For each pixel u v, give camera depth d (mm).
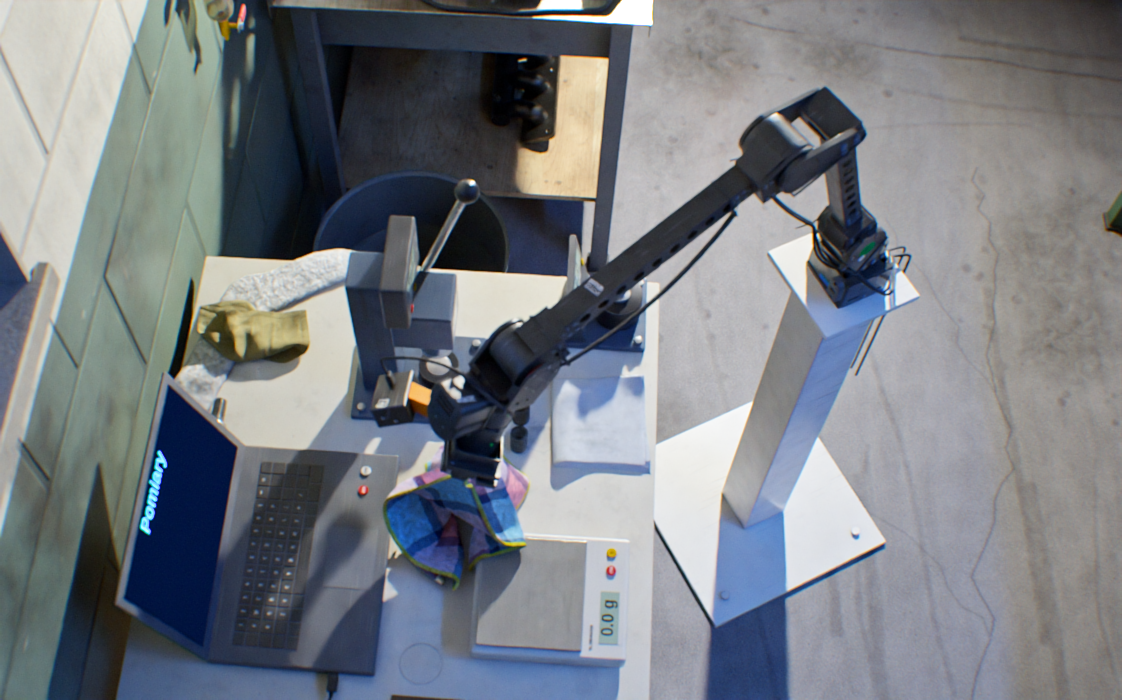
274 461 1944
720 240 3254
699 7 3630
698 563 2835
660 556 2855
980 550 2870
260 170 2571
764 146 1582
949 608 2805
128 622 1901
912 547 2872
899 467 2965
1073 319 3163
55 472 1586
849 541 2864
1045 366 3098
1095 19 3653
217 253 2294
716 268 3214
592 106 3144
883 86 3507
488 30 2560
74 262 1605
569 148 3082
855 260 1957
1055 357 3110
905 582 2833
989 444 2996
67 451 1621
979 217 3304
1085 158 3406
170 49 1931
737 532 2871
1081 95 3512
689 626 2780
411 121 3113
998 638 2772
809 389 2325
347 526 1897
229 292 2094
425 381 1986
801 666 2740
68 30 1522
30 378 1433
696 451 2964
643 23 2422
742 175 1596
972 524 2900
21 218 1428
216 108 2217
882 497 2929
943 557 2861
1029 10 3661
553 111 3078
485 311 2094
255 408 2005
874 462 2970
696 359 3091
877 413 3031
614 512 1934
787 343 2288
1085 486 2948
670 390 3051
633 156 3374
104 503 1772
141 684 1795
